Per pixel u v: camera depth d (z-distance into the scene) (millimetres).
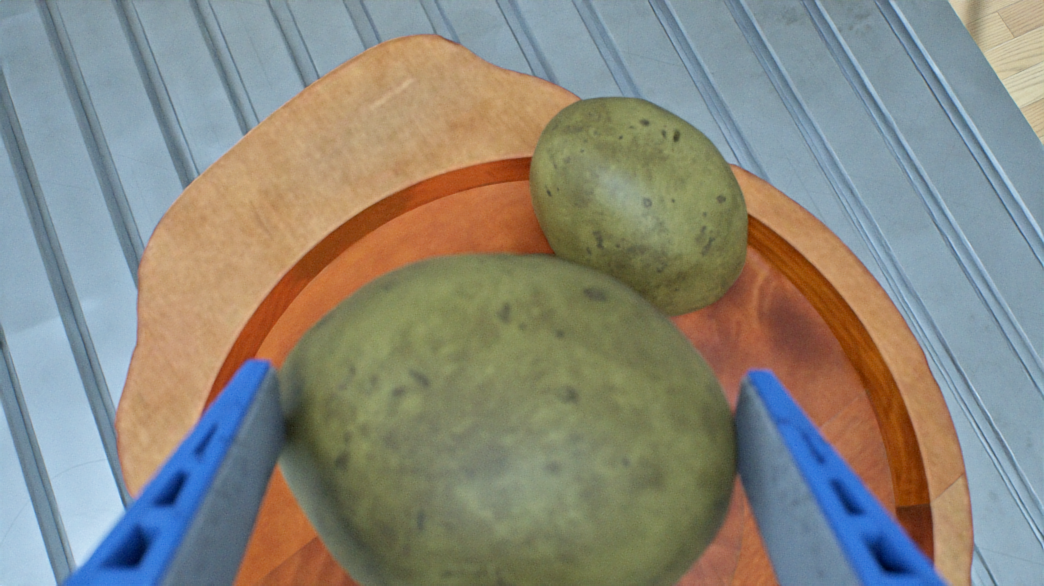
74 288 379
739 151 414
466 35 414
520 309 116
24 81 405
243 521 108
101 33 412
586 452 105
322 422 118
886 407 298
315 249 301
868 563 88
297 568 310
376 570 115
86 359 379
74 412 365
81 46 410
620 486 105
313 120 311
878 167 400
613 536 105
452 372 111
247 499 109
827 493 99
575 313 116
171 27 413
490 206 332
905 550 90
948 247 390
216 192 303
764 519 115
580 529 105
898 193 396
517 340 112
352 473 114
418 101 314
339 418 116
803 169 399
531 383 108
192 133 399
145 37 413
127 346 373
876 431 306
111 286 379
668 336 121
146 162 395
